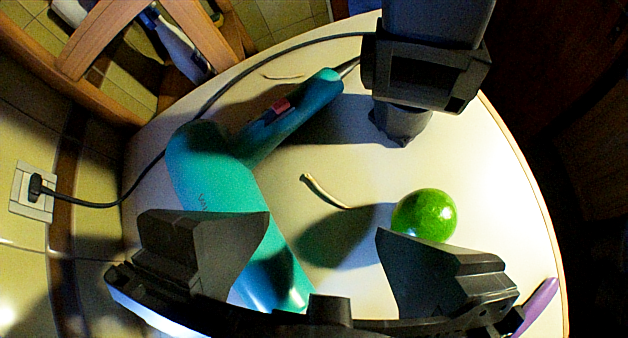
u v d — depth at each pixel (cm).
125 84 38.1
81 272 16.3
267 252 15.5
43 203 13.1
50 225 13.8
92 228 21.5
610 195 32.6
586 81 28.1
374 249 18.8
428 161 20.1
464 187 18.3
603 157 37.2
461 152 19.4
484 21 5.5
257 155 19.9
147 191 28.1
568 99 42.0
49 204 14.1
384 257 11.4
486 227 16.4
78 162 22.1
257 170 24.3
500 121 19.0
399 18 7.4
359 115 23.5
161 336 19.9
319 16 78.0
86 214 21.2
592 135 44.0
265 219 12.8
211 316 5.5
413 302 7.7
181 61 34.6
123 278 5.8
